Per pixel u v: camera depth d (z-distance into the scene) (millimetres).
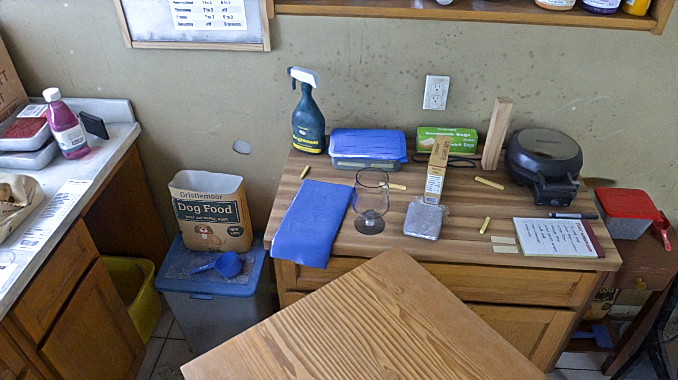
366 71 1391
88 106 1533
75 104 1532
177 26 1338
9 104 1431
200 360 802
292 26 1322
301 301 900
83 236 1316
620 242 1466
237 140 1603
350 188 1314
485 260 1149
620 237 1471
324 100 1466
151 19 1331
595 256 1118
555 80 1354
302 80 1320
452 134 1427
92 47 1415
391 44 1331
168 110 1540
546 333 1343
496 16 993
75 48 1422
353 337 839
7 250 1112
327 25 1312
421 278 944
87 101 1520
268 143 1591
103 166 1379
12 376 1054
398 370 789
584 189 1326
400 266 969
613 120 1418
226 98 1492
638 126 1422
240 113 1524
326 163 1421
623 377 1534
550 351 1400
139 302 1807
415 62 1359
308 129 1394
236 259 1588
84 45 1413
